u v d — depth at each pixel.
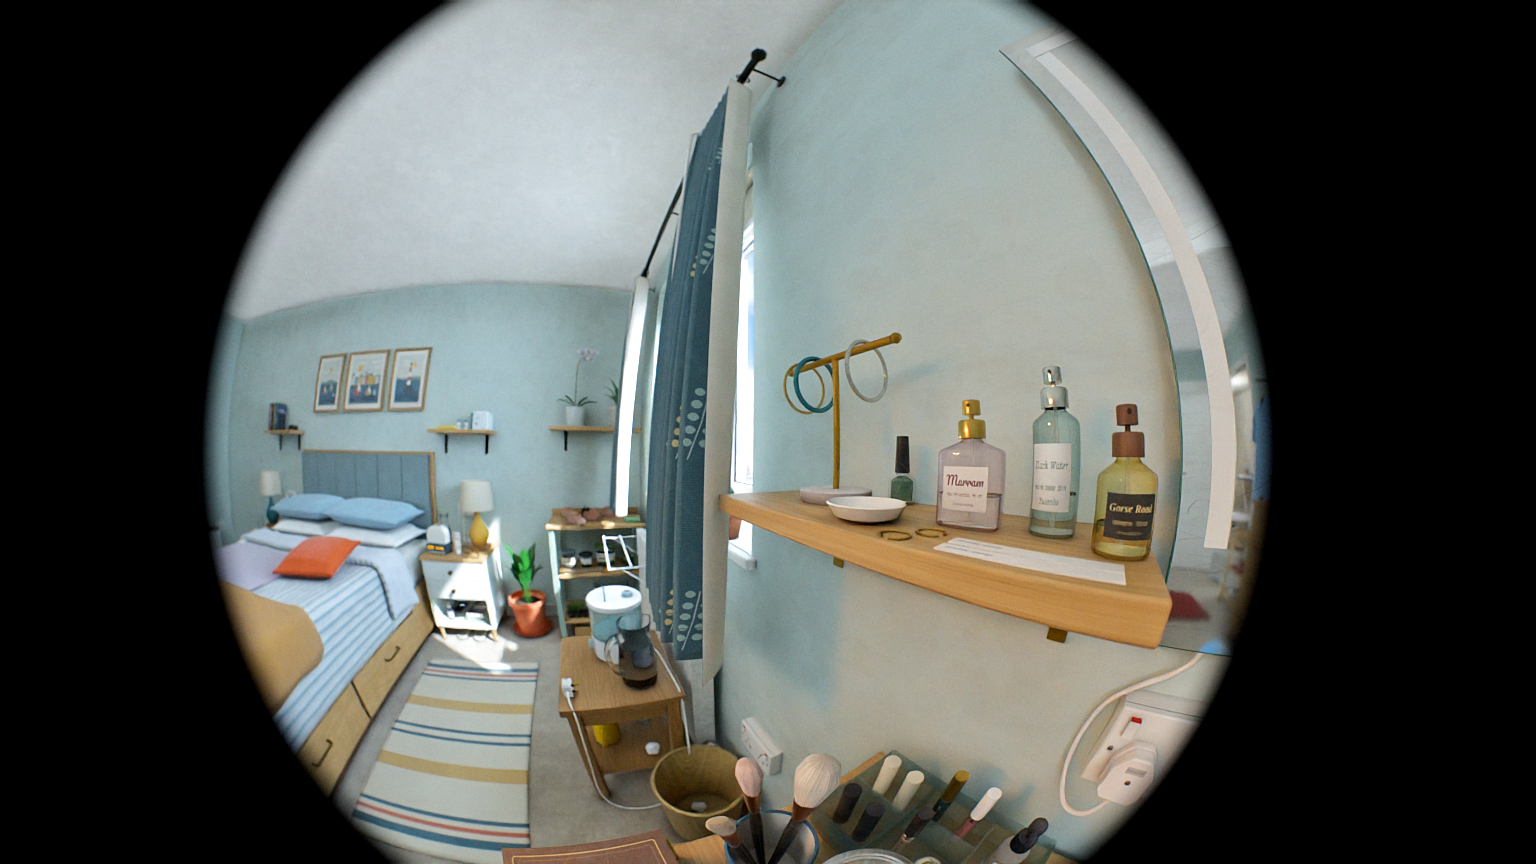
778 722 0.545
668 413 0.530
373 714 0.394
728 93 0.460
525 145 0.670
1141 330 0.097
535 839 0.332
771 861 0.127
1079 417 0.163
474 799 0.370
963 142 0.197
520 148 0.675
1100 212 0.097
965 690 0.227
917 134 0.249
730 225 0.446
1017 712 0.164
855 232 0.391
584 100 0.552
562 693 0.637
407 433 1.397
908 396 0.338
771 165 0.596
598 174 0.946
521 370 1.787
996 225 0.203
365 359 1.164
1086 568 0.082
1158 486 0.093
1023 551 0.124
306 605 0.296
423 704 0.659
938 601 0.285
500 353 1.712
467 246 1.161
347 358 1.074
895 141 0.284
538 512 1.848
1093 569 0.079
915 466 0.330
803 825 0.144
